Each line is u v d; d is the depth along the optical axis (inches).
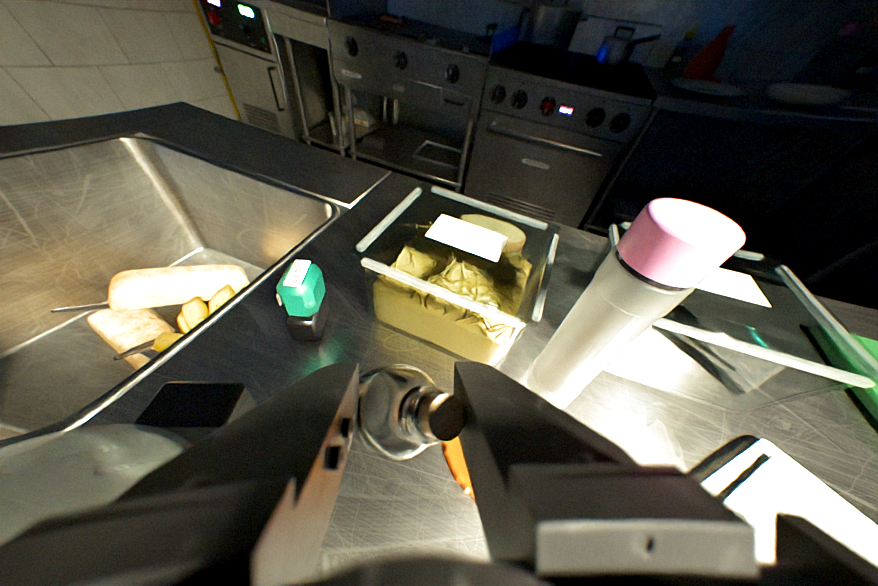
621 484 2.21
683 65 72.26
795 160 77.94
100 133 21.13
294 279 10.62
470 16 76.77
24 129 20.01
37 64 61.93
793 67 68.50
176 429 7.33
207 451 2.86
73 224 20.56
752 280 12.30
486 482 3.02
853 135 73.36
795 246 75.77
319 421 3.31
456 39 69.62
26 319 20.47
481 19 76.37
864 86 67.65
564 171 66.59
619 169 64.57
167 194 24.25
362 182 21.78
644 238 6.80
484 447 3.11
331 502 3.32
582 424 3.40
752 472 10.82
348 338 12.82
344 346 12.54
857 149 73.73
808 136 74.95
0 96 59.92
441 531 8.87
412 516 9.01
